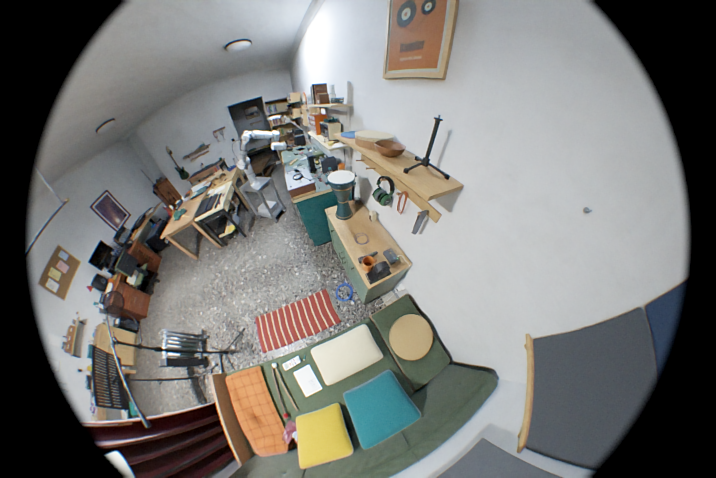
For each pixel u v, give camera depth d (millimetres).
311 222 1563
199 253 1807
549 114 119
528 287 317
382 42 376
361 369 790
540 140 174
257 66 1626
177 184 2419
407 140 630
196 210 1402
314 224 1609
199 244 1928
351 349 821
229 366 933
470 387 452
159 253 1700
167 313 1068
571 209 154
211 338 1071
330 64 818
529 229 289
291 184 1214
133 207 1201
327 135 1175
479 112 288
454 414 347
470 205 478
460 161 442
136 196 1280
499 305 447
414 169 510
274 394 643
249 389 614
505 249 388
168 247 1825
